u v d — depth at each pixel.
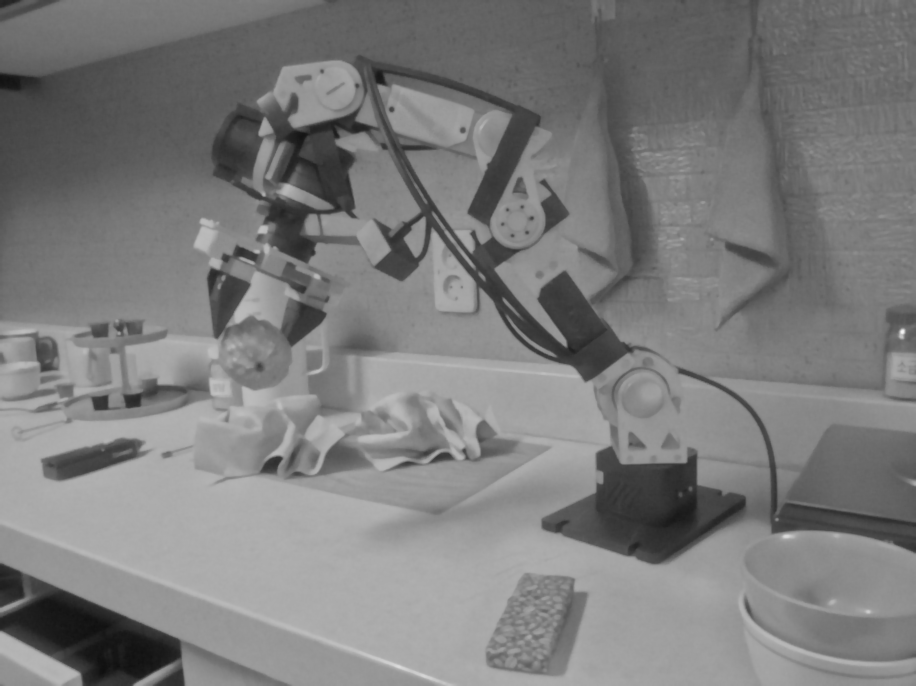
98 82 1.570
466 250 0.574
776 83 0.883
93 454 0.978
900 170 0.829
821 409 0.854
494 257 0.706
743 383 0.930
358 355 1.228
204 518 0.808
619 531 0.711
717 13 0.906
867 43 0.827
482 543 0.721
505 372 1.072
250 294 1.139
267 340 0.698
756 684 0.490
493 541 0.724
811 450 0.867
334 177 0.706
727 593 0.608
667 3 0.935
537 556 0.689
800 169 0.884
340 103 0.680
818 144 0.869
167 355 1.482
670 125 0.957
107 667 0.963
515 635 0.532
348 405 1.243
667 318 0.997
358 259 1.264
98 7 1.179
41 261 1.790
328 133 0.696
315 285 0.748
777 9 0.870
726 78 0.912
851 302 0.876
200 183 1.446
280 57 1.289
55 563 0.765
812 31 0.855
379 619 0.590
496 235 0.693
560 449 0.998
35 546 0.783
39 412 1.313
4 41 1.357
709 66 0.920
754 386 0.913
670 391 0.717
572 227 0.980
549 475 0.901
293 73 0.680
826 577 0.497
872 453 0.702
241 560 0.703
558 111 1.035
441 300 1.174
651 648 0.536
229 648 0.628
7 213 1.841
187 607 0.651
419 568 0.674
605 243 0.945
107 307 1.672
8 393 1.397
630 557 0.679
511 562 0.679
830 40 0.846
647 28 0.953
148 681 0.707
